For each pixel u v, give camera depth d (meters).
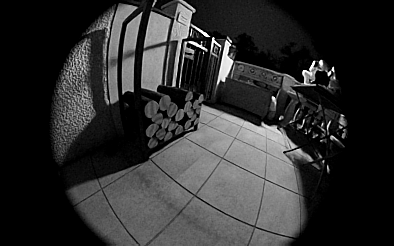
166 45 0.636
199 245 0.222
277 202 0.384
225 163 0.641
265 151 0.815
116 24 0.271
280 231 0.230
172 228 0.271
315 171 0.581
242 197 0.431
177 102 0.656
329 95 0.360
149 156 0.581
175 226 0.281
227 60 1.655
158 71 0.710
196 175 0.531
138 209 0.303
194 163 0.606
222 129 1.047
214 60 1.383
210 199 0.415
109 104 0.499
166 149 0.671
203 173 0.550
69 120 0.284
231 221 0.319
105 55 0.339
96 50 0.278
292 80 1.347
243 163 0.658
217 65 1.489
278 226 0.257
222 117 1.340
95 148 0.484
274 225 0.268
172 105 0.536
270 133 1.183
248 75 1.885
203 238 0.250
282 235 0.208
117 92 0.514
